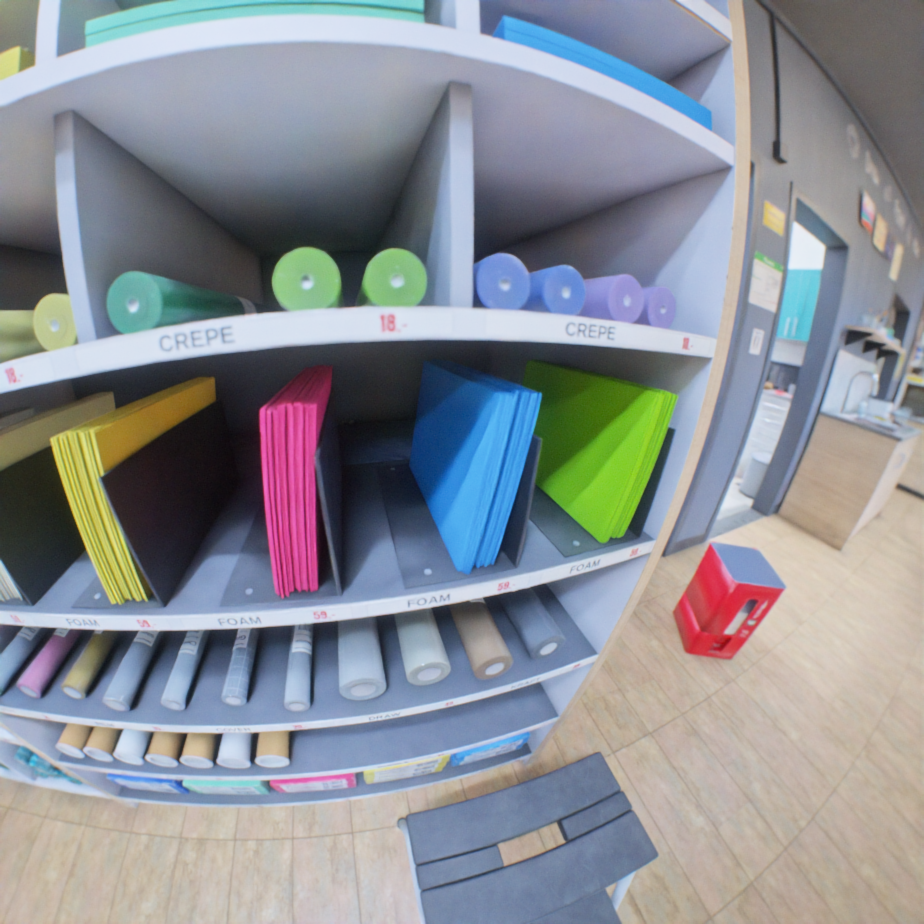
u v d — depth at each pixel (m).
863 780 0.362
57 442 0.197
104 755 0.429
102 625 0.259
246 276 0.563
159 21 0.094
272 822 0.596
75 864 0.355
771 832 0.386
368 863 0.524
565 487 0.449
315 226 0.497
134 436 0.266
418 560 0.362
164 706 0.384
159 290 0.194
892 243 1.002
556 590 0.623
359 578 0.338
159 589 0.275
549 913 0.228
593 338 0.237
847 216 0.888
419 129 0.226
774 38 0.460
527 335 0.226
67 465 0.204
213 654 0.489
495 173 0.310
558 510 0.451
